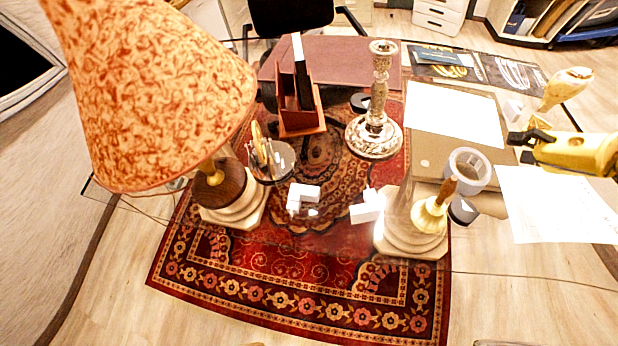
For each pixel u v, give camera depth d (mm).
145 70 263
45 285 1096
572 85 511
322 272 1215
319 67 842
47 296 1107
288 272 1236
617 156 290
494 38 2153
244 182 611
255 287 1215
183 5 1323
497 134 607
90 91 252
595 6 1680
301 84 578
